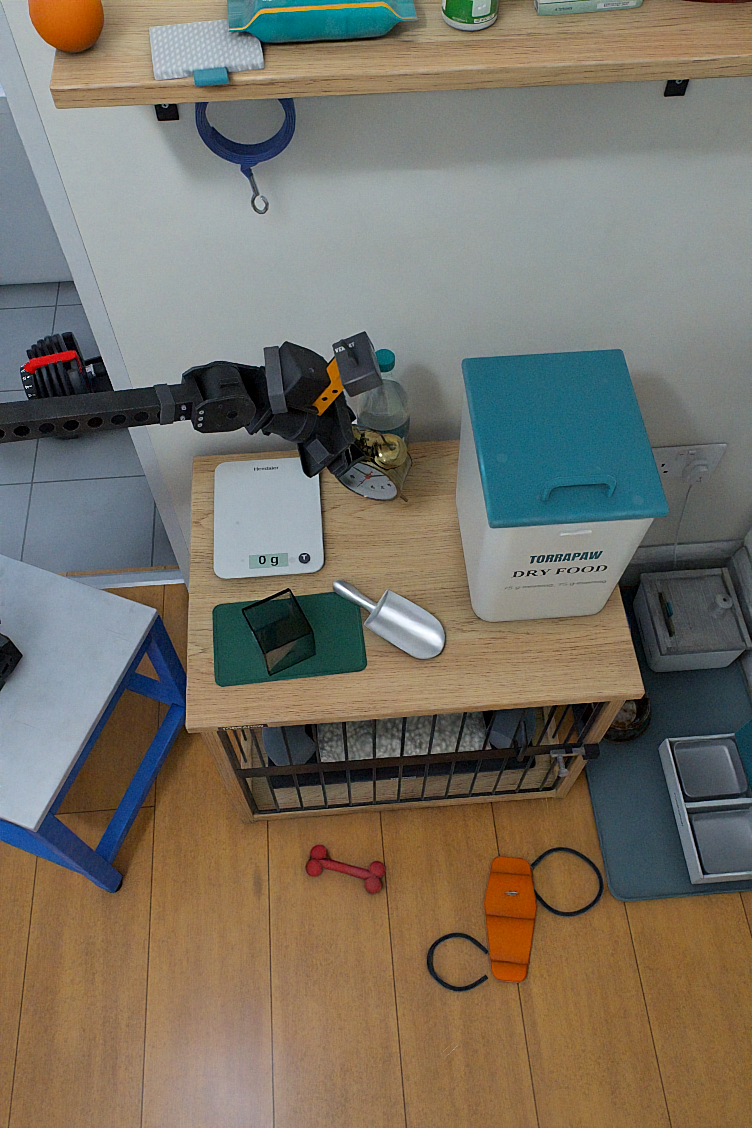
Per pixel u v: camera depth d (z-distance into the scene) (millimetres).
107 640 1447
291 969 1653
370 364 1113
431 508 1467
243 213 1141
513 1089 1557
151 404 1072
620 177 1141
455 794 1754
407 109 1039
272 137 1024
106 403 1057
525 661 1331
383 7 808
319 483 1472
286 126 993
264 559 1397
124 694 1924
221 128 1040
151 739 1873
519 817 1793
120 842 1650
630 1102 1548
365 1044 1592
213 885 1727
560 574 1238
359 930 1687
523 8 865
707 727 1884
